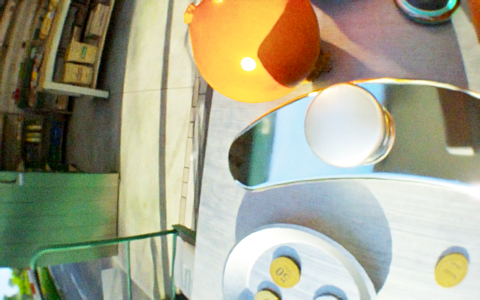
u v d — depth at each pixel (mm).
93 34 2500
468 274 87
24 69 3268
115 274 1029
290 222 166
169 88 1831
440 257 101
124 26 2590
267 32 110
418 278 107
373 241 129
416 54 119
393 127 57
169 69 1845
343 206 143
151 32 2112
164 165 1792
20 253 1536
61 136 3932
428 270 104
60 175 1846
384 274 121
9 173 1495
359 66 142
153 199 1871
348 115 52
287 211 168
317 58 146
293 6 112
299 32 115
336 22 152
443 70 108
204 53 127
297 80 134
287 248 162
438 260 102
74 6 3974
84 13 3687
